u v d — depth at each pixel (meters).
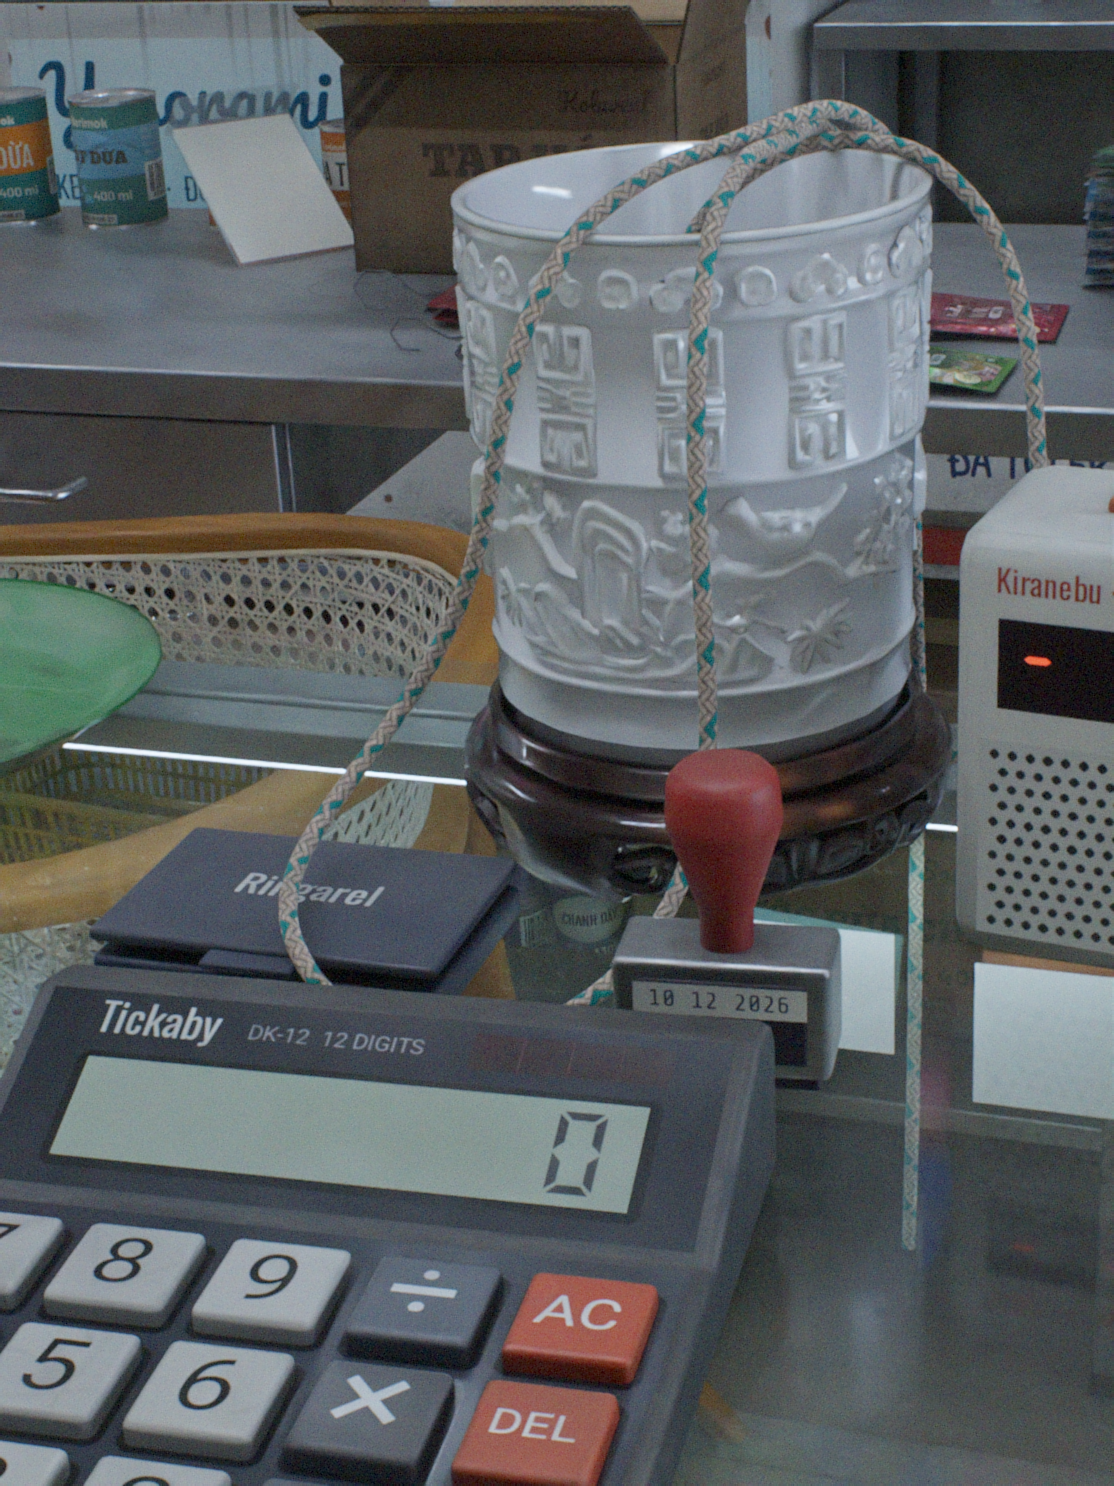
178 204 3.224
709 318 0.579
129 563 1.648
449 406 1.717
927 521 3.118
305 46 3.086
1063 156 3.441
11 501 1.827
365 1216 0.486
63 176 3.260
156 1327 0.460
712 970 0.549
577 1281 0.459
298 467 1.821
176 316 1.919
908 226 0.599
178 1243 0.476
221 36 3.117
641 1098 0.496
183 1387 0.437
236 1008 0.527
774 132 0.609
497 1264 0.472
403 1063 0.510
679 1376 0.442
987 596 0.573
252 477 1.801
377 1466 0.419
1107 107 3.398
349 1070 0.511
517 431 0.613
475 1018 0.516
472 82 1.929
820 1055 0.551
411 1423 0.425
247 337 1.850
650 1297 0.454
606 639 0.620
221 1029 0.523
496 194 0.651
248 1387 0.436
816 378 0.591
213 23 3.113
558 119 1.919
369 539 1.576
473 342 0.621
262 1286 0.462
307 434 1.831
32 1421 0.434
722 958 0.550
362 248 2.012
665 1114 0.493
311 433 1.837
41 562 1.667
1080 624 0.566
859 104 3.209
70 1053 0.525
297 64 3.099
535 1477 0.412
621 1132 0.491
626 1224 0.477
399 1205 0.487
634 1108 0.494
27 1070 0.523
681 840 0.539
